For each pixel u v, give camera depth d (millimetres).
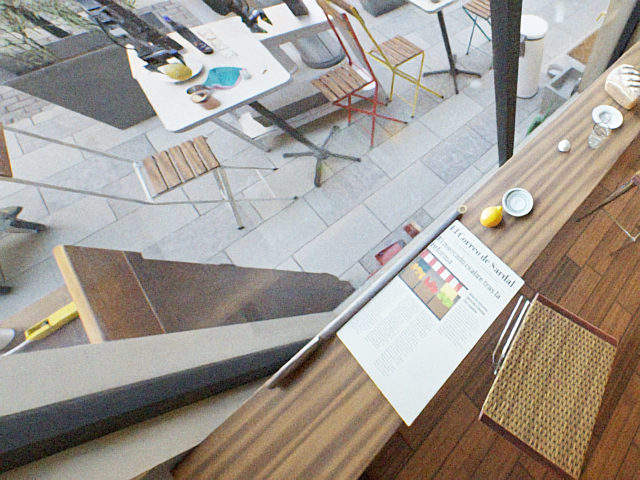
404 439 1149
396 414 436
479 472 1116
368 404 440
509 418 614
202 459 396
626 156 1983
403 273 534
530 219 619
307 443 412
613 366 1332
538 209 633
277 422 421
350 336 476
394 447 1135
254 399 433
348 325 484
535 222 616
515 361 672
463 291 528
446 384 1251
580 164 705
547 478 1121
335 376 454
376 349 471
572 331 710
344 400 440
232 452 402
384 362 463
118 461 336
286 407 431
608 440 1194
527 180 669
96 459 325
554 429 612
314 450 409
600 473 1140
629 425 1225
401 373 458
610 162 715
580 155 719
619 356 1355
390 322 492
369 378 456
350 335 477
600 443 1187
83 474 310
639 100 771
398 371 459
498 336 1361
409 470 1104
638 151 2015
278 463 400
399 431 1160
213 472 390
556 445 598
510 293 533
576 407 636
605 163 712
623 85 755
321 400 438
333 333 473
